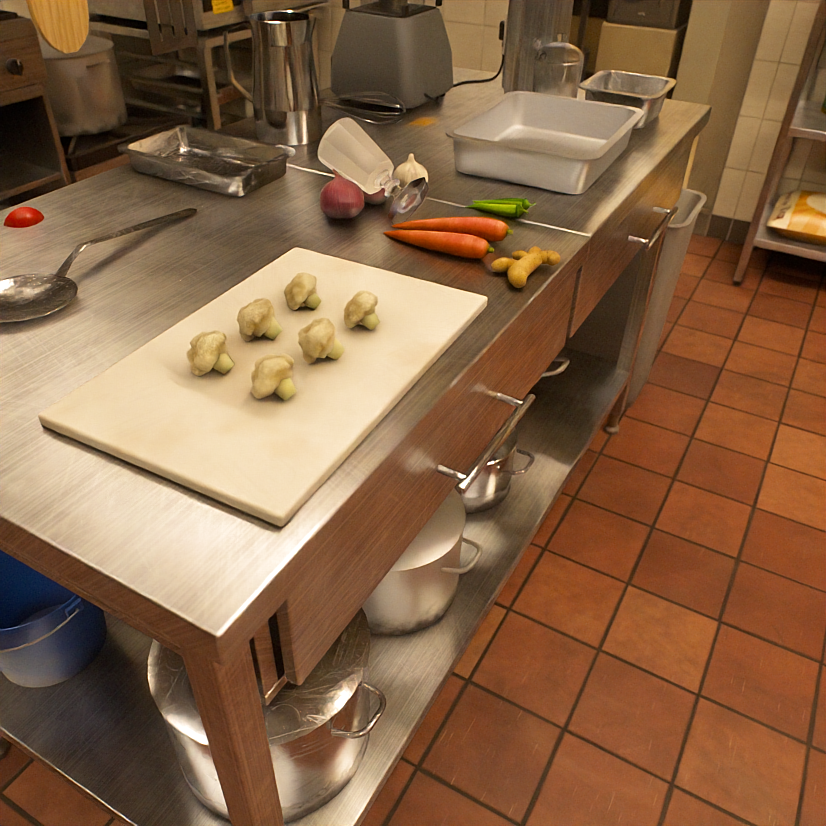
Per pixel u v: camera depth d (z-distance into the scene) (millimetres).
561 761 1379
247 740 683
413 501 801
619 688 1500
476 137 1320
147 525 606
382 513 735
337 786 1088
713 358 2475
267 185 1201
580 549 1794
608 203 1166
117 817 1089
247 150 1260
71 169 2554
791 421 2210
